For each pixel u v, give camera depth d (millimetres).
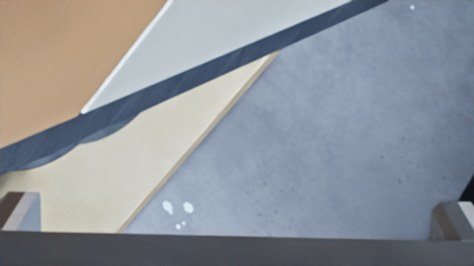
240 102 1004
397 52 930
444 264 224
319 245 230
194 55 569
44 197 913
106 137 873
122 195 879
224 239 232
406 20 921
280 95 985
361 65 947
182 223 1060
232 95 817
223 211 1038
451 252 229
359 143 964
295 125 986
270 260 224
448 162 933
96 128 566
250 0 565
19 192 295
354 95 956
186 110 837
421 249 230
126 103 570
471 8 896
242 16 577
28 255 224
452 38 908
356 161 969
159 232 1074
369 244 231
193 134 839
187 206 1053
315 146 982
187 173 1045
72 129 539
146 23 478
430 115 931
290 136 991
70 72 457
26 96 442
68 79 462
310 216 1000
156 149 856
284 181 1003
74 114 504
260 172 1012
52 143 534
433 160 939
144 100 590
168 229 1068
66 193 902
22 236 231
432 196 946
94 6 420
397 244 232
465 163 927
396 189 959
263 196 1016
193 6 506
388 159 956
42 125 484
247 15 582
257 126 1002
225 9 545
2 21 372
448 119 925
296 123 985
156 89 590
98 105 519
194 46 557
